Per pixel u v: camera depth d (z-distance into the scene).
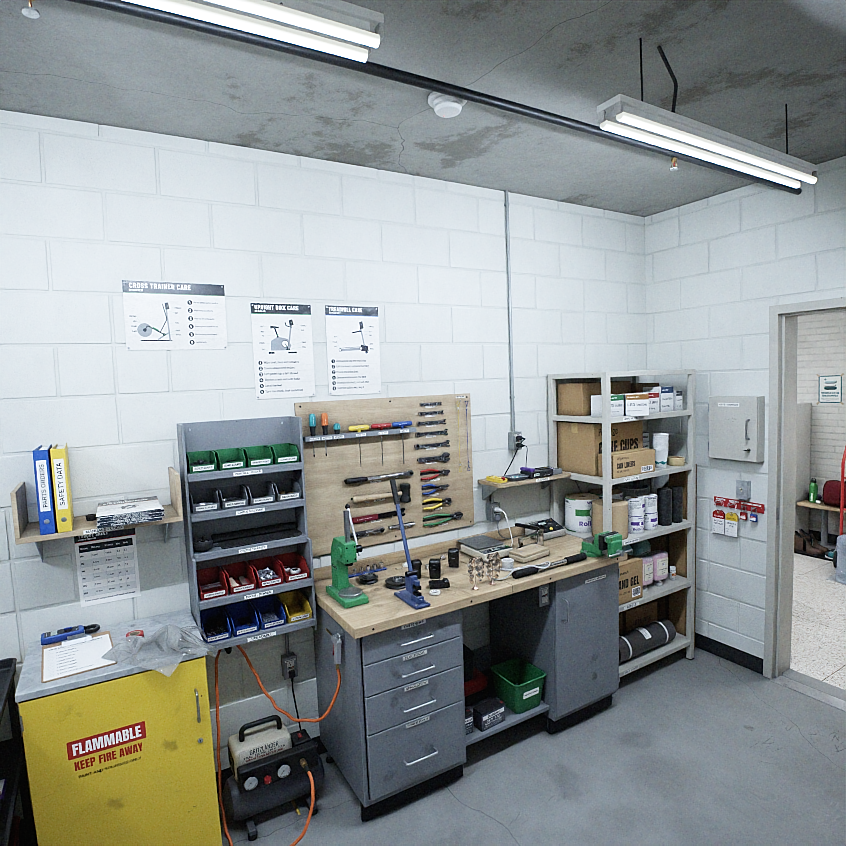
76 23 1.523
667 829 2.171
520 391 3.270
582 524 3.285
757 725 2.791
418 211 2.869
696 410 3.534
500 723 2.656
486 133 2.378
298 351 2.578
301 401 2.601
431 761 2.370
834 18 1.611
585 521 3.280
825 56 1.818
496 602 3.119
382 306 2.795
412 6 1.532
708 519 3.514
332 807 2.371
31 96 1.892
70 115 2.045
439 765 2.393
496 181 2.978
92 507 2.184
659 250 3.680
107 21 1.524
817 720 2.797
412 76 1.684
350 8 1.178
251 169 2.434
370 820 2.291
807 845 2.045
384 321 2.805
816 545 5.348
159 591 2.323
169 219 2.278
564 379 3.444
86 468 2.168
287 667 2.572
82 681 1.791
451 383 3.021
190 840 1.989
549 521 3.290
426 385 2.942
